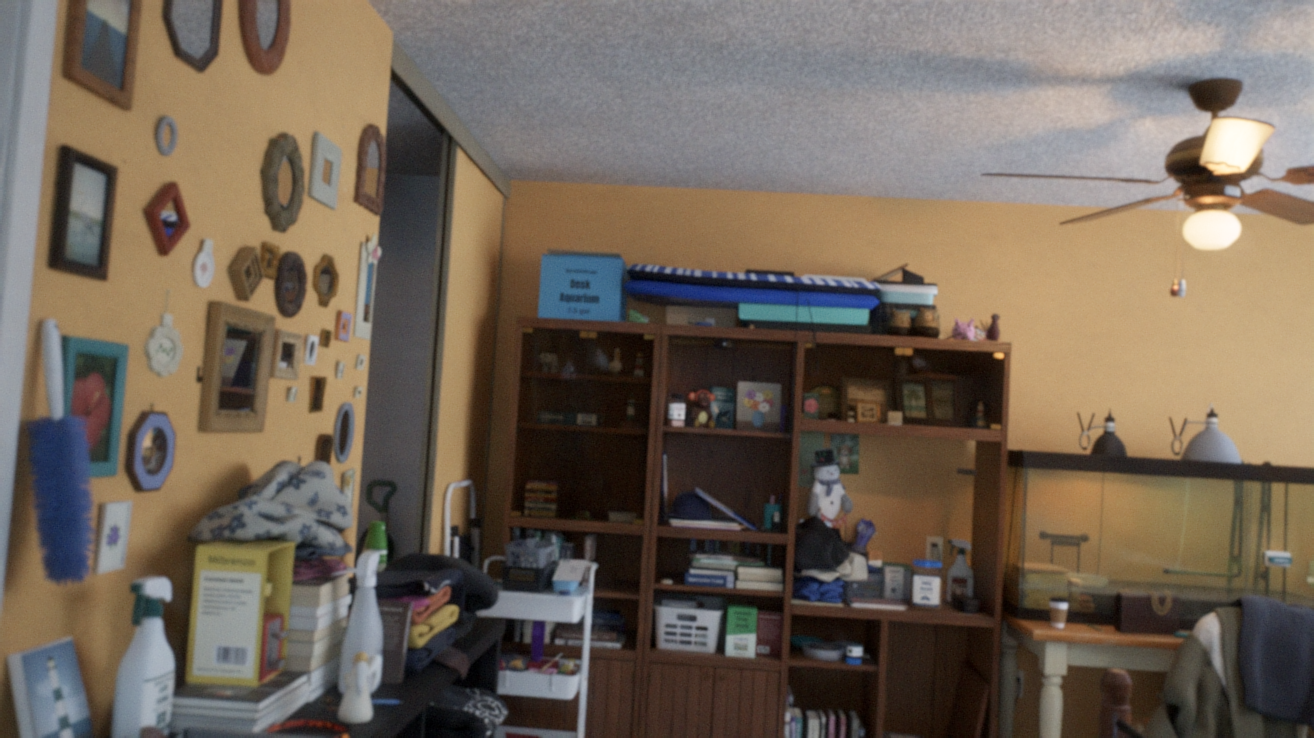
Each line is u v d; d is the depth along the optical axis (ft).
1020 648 15.435
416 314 16.211
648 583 14.136
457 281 13.640
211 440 7.024
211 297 6.916
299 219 8.267
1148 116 11.457
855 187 15.436
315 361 8.754
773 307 14.485
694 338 15.588
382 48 9.982
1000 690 14.922
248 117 7.302
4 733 5.095
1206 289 15.598
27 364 5.115
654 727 14.045
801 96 11.466
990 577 14.233
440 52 10.746
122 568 6.042
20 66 4.916
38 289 5.166
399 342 16.199
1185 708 11.573
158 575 6.442
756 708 13.989
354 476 9.708
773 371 15.674
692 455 15.664
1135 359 15.593
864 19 9.275
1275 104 10.840
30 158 4.982
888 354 15.598
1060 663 12.948
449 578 8.017
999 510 13.948
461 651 8.332
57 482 5.075
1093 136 12.291
